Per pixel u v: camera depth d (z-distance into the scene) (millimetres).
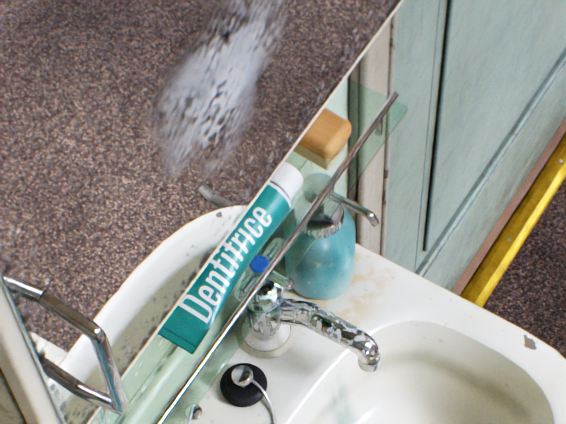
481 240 2293
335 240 1265
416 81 1544
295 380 1301
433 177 1844
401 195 1719
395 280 1344
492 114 1956
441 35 1586
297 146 1089
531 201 2355
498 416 1379
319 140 1064
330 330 1225
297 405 1292
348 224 1275
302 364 1308
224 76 729
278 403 1292
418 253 1999
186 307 1023
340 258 1276
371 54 1303
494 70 1846
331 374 1316
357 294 1338
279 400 1293
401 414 1410
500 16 1742
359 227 1561
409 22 1424
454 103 1749
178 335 1017
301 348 1315
